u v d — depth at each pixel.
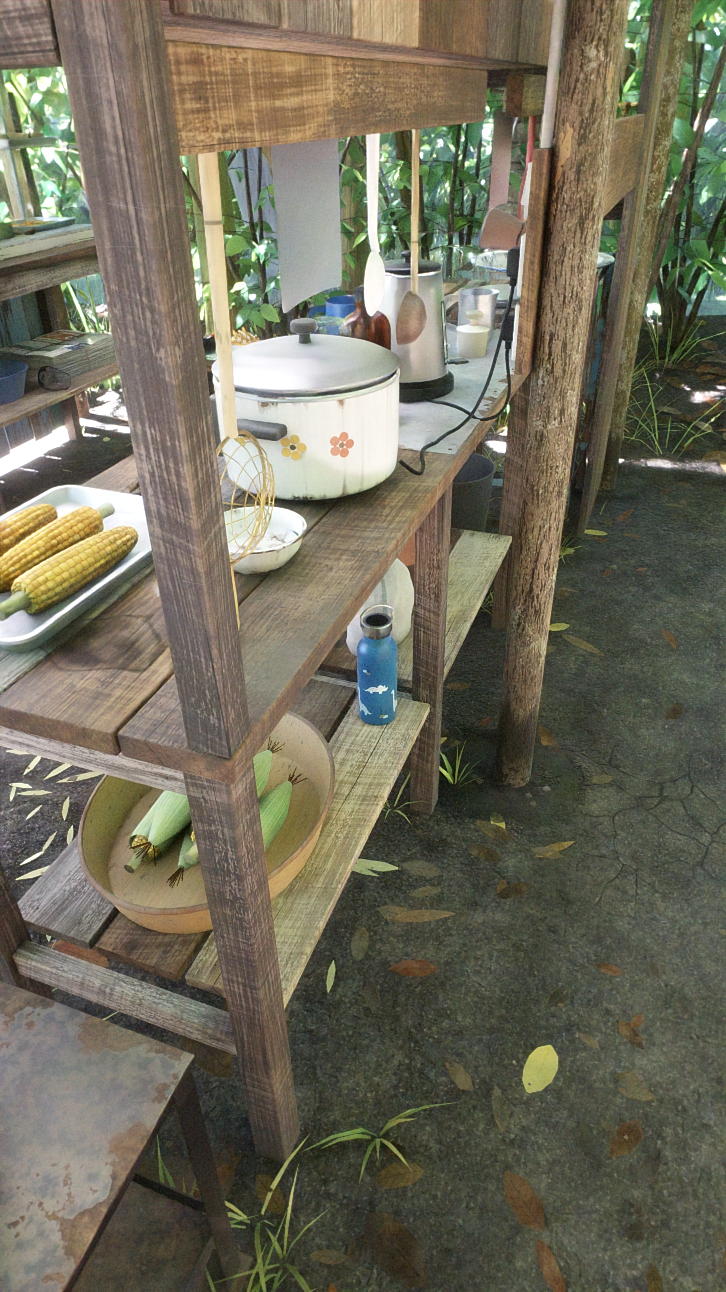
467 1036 1.316
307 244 0.757
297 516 0.988
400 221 3.784
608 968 1.410
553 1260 1.057
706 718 1.970
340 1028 1.333
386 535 1.038
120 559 0.977
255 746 0.728
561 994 1.371
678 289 3.513
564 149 1.124
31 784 1.841
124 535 0.975
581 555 2.690
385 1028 1.331
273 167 0.686
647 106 2.048
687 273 3.489
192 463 0.544
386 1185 1.136
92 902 1.188
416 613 1.466
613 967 1.411
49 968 1.122
